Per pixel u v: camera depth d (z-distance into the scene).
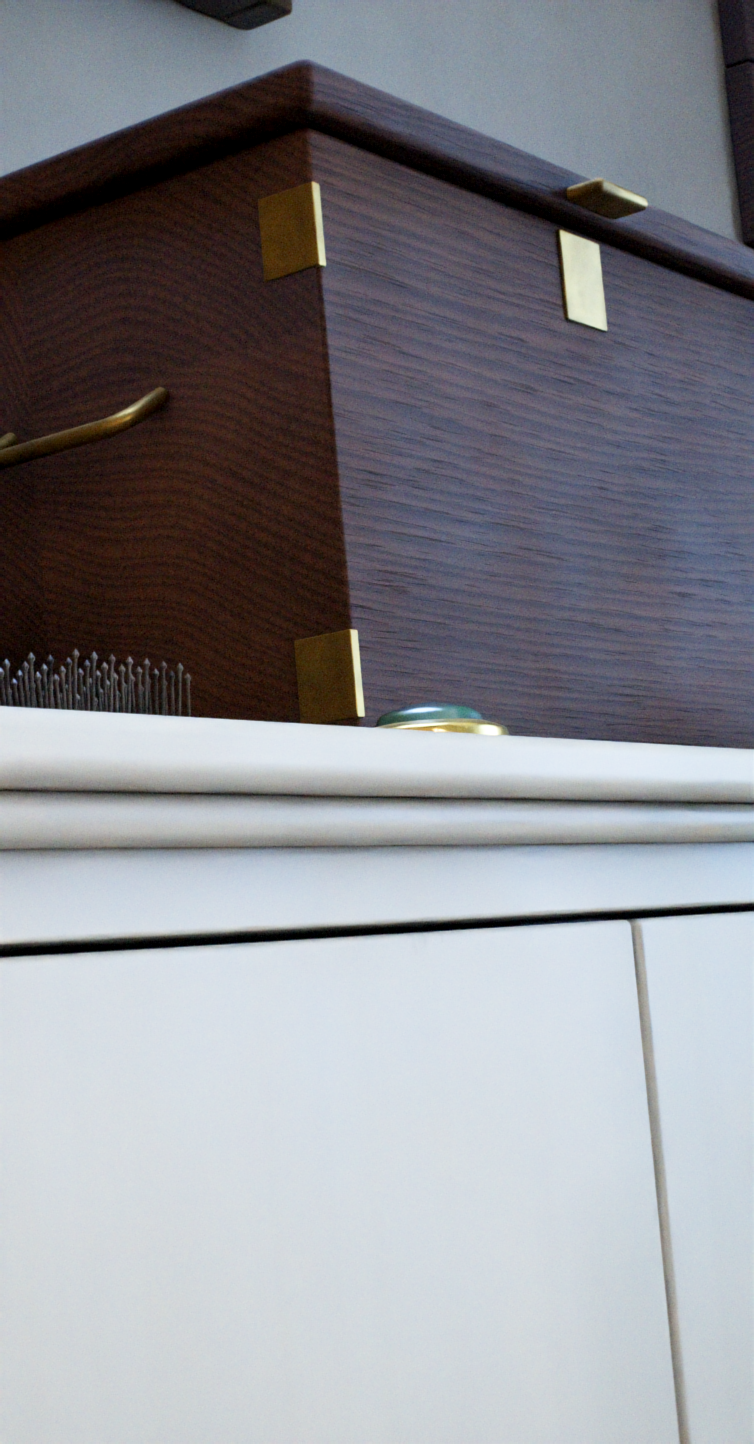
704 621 0.853
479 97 1.242
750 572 0.888
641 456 0.831
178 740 0.432
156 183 0.729
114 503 0.731
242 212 0.706
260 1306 0.469
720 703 0.855
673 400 0.857
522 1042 0.557
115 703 0.656
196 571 0.711
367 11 1.166
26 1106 0.424
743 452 0.897
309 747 0.463
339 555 0.680
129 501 0.727
